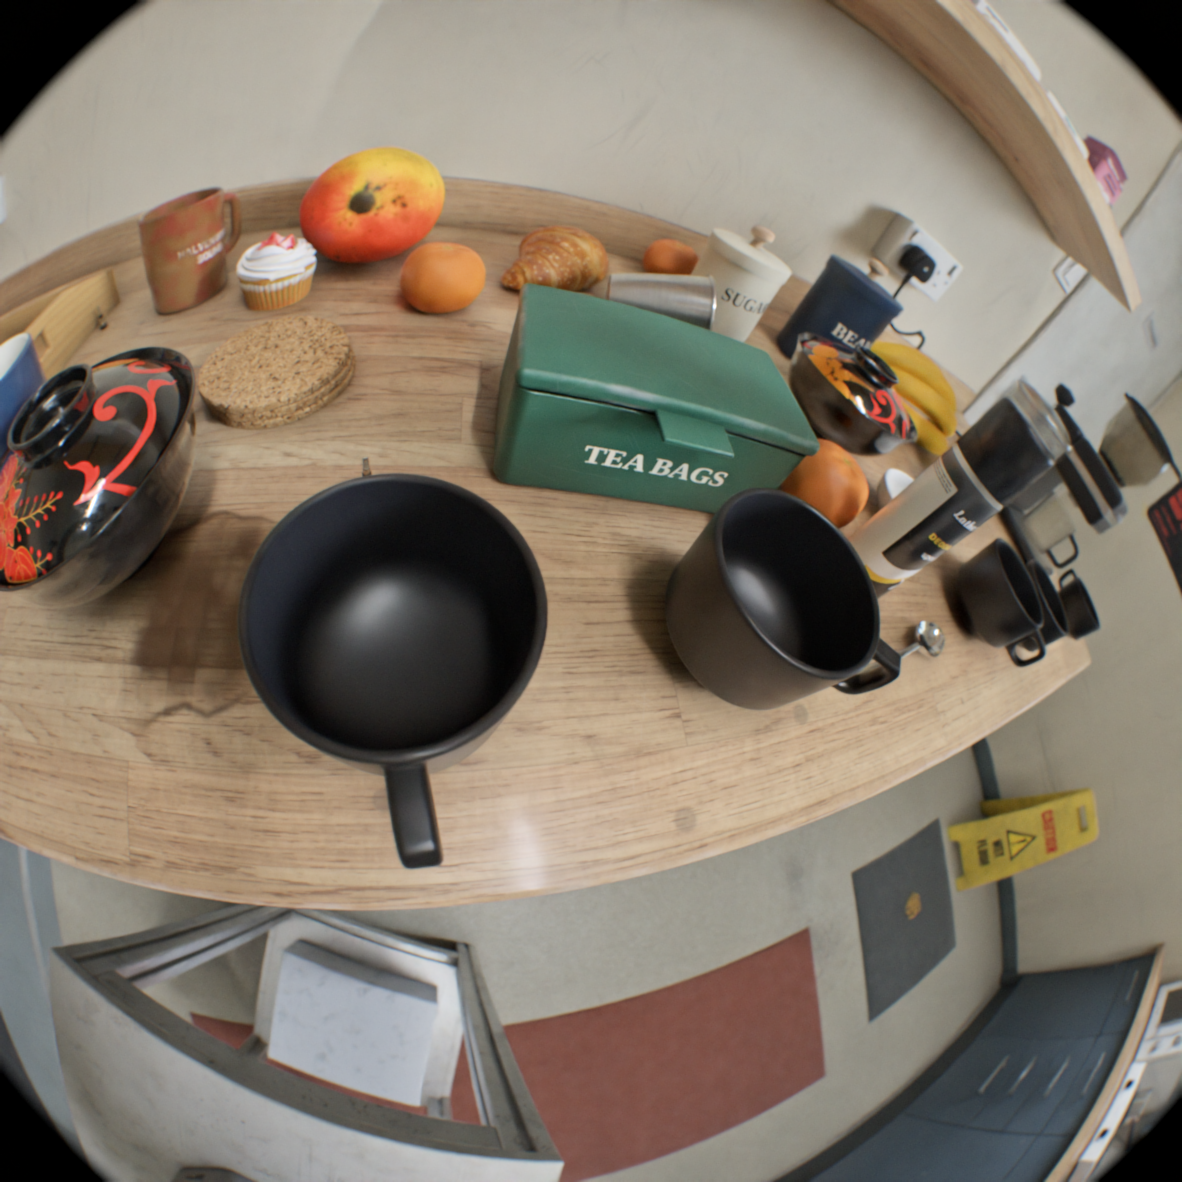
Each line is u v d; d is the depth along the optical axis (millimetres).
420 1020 504
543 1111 601
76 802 87
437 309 274
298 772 139
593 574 222
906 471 426
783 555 225
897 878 1169
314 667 147
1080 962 711
